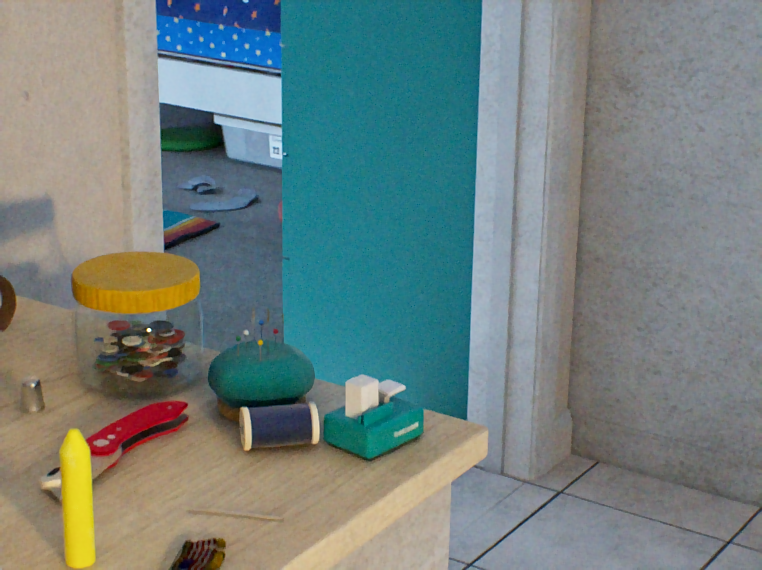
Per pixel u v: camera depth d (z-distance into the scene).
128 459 1.112
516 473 2.775
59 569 0.969
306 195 2.930
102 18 1.658
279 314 3.500
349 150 2.849
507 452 2.773
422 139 2.757
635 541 2.568
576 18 2.535
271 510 1.045
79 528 0.962
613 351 2.757
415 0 2.687
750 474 2.678
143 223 1.756
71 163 1.662
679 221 2.621
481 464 2.811
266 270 3.772
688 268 2.635
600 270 2.727
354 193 2.869
